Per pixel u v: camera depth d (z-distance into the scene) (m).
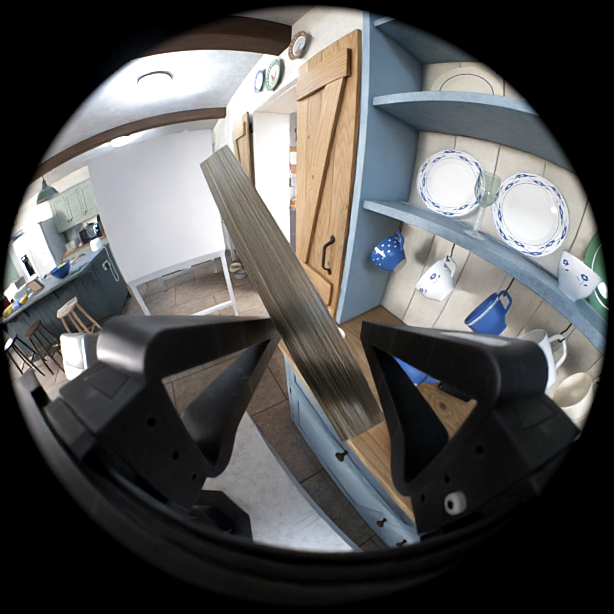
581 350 0.136
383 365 0.069
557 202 0.132
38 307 0.871
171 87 0.732
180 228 1.159
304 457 0.978
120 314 1.911
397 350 0.055
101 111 0.507
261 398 1.295
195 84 0.827
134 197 0.829
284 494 0.297
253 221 0.080
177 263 1.287
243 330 0.058
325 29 0.266
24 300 0.614
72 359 0.547
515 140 0.137
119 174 0.674
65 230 1.759
